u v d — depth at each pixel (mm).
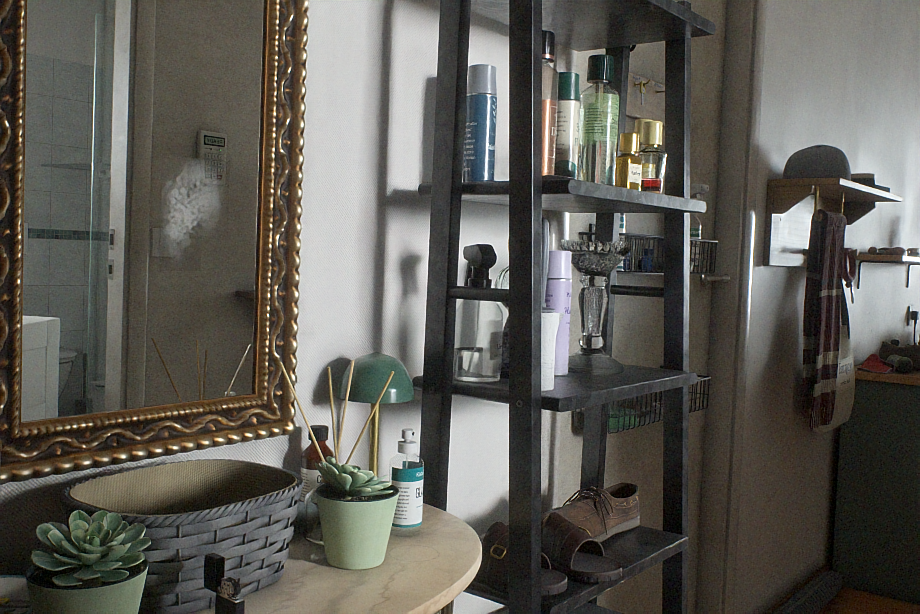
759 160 2419
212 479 1006
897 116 3527
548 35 1290
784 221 2549
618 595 2080
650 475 2170
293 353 1138
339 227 1229
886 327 3602
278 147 1104
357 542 952
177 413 1015
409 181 1334
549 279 1349
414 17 1320
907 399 2963
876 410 3022
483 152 1297
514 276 1153
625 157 1287
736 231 2345
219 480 1007
